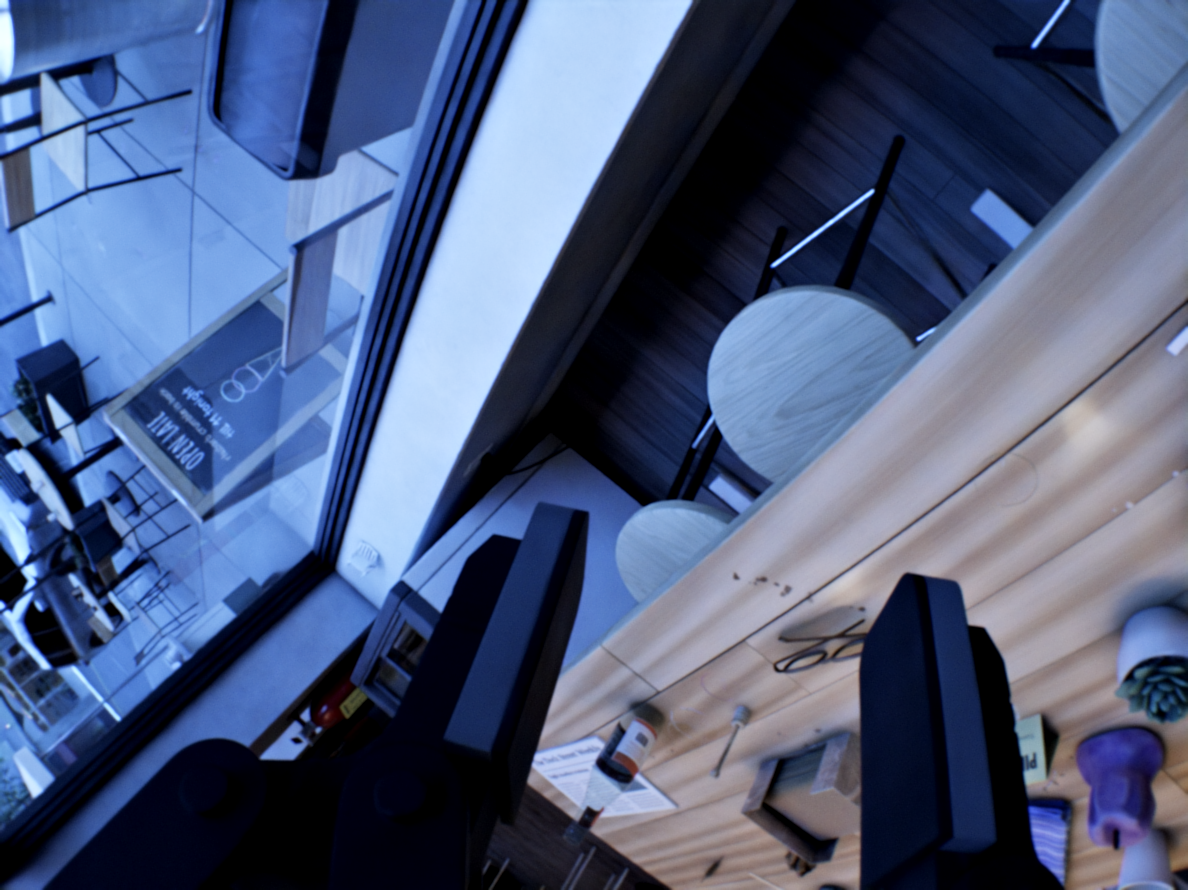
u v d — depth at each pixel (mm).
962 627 76
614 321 1950
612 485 2168
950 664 72
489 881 6120
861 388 883
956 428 529
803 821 856
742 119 1466
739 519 733
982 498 547
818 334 875
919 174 1332
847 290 849
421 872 53
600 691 1018
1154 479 454
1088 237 402
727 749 819
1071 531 515
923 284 1453
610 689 1001
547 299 1382
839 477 614
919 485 574
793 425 967
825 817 826
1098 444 468
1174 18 478
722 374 984
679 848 1203
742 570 737
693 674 880
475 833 63
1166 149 344
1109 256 400
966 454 536
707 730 935
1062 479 499
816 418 942
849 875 974
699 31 981
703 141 1493
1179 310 388
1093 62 615
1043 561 543
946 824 57
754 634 781
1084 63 646
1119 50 524
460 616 80
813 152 1427
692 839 1155
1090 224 397
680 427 2031
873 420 567
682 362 1908
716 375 990
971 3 1094
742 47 1234
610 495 2139
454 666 75
